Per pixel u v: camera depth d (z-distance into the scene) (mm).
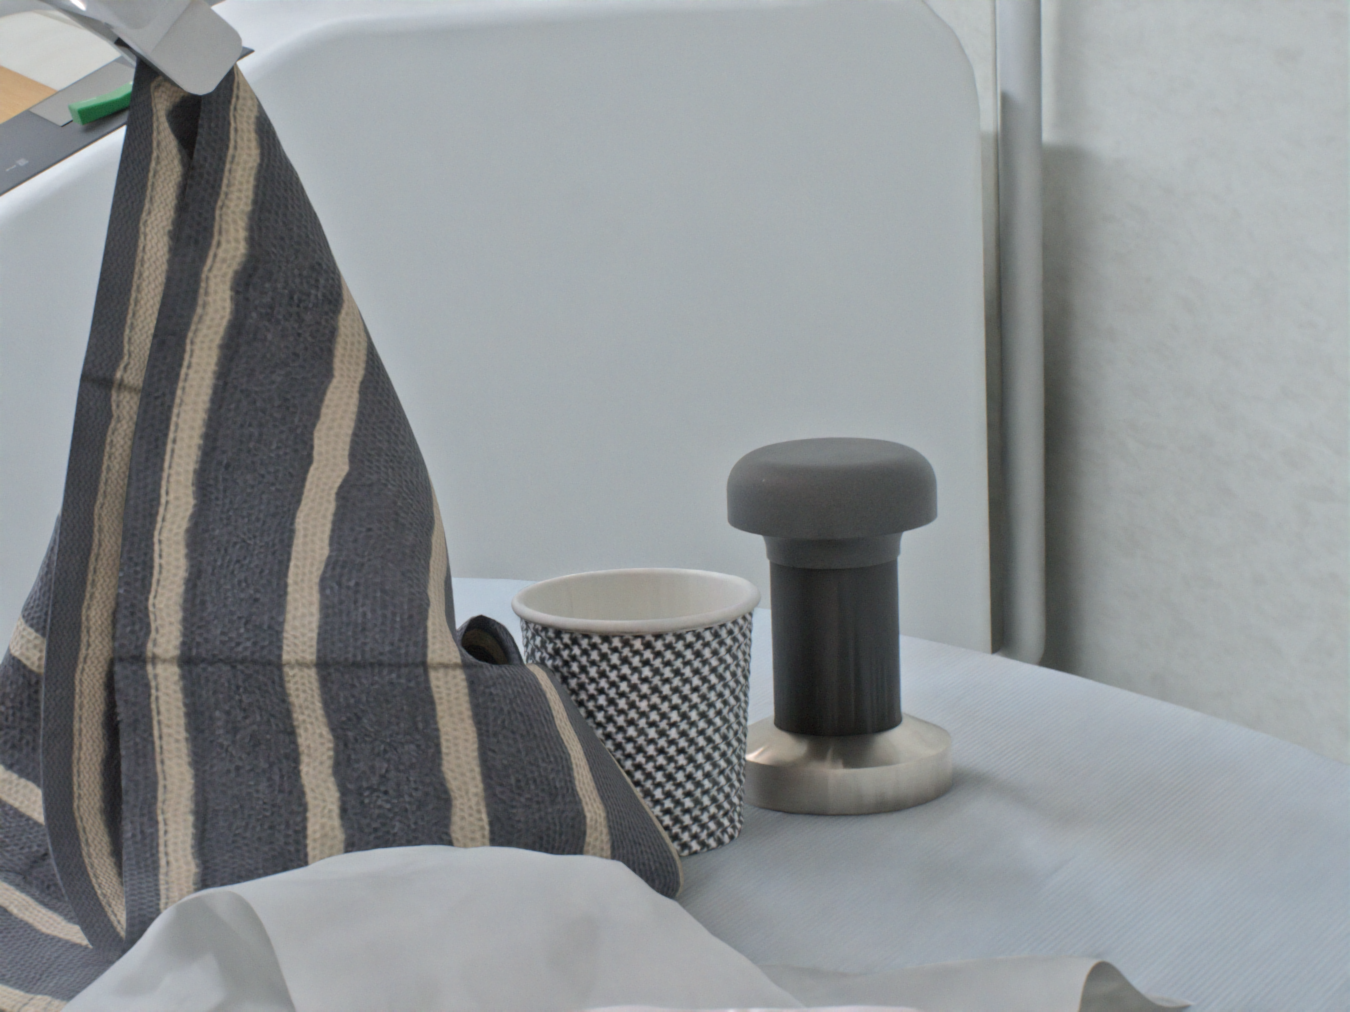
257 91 1384
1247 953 875
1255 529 1391
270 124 927
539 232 1421
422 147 1404
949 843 969
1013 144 1502
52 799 897
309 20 1402
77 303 1379
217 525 900
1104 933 894
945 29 1452
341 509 896
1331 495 1334
